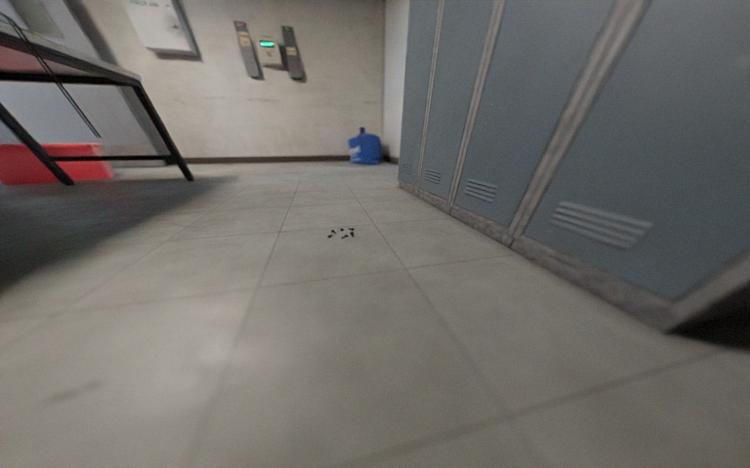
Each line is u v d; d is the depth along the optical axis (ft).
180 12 6.114
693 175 0.847
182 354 0.931
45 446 0.651
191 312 1.158
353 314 1.144
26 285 1.377
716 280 0.835
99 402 0.760
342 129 8.947
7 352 0.940
